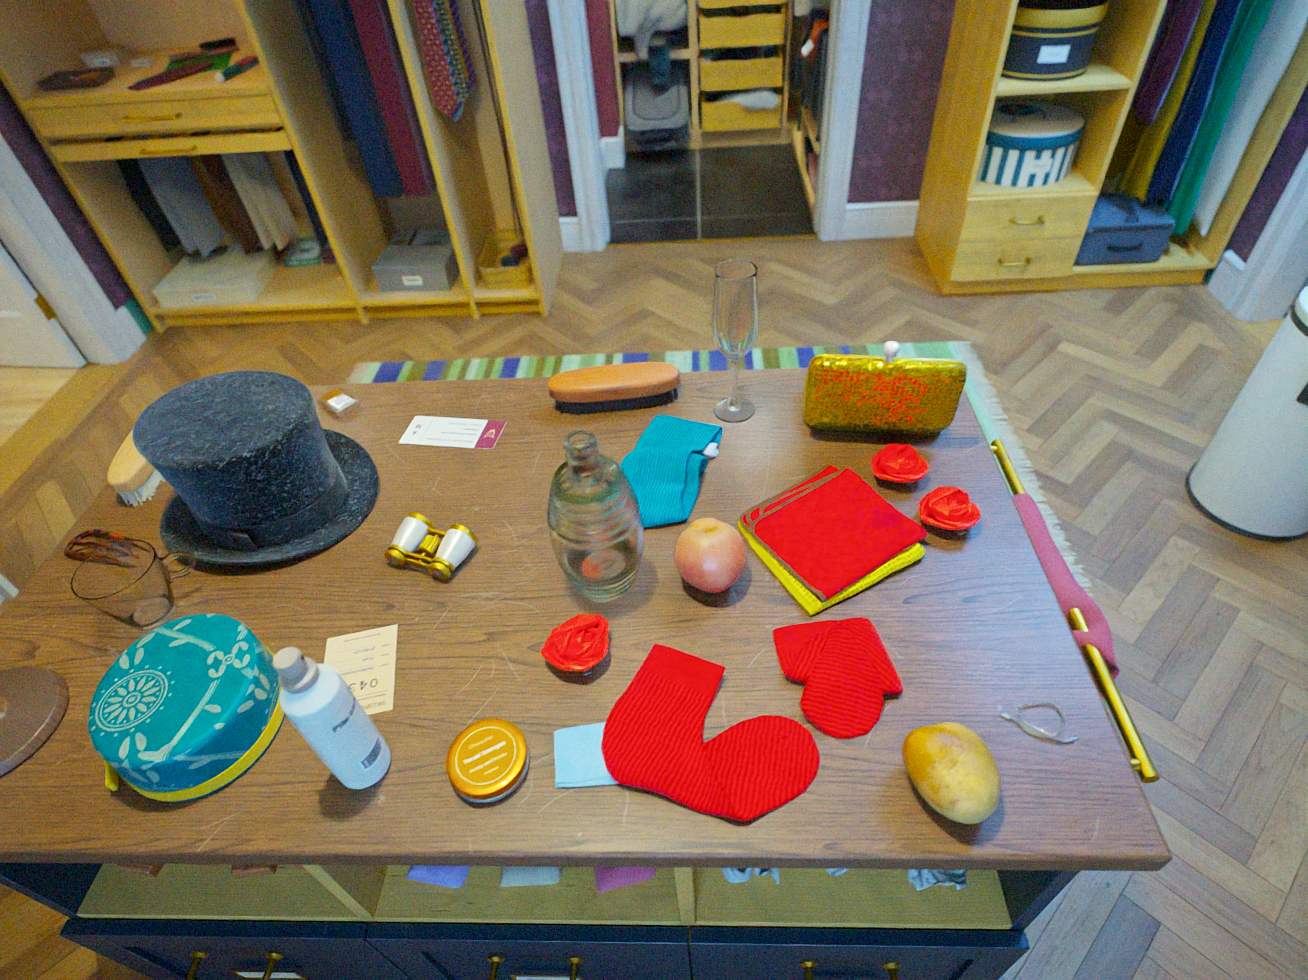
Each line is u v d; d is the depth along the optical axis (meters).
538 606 0.817
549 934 0.872
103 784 0.698
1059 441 2.275
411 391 1.124
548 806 0.657
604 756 0.675
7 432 2.649
